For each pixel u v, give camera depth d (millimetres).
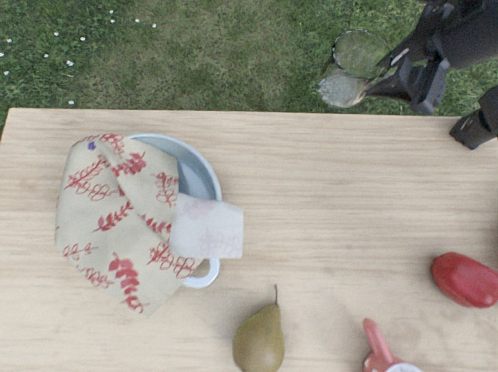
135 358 429
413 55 346
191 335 439
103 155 414
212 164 517
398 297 456
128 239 378
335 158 522
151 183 419
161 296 375
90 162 425
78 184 414
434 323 446
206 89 1244
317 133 535
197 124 539
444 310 451
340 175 513
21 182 505
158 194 412
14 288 456
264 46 1310
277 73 1269
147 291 372
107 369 425
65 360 428
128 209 401
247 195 501
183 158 486
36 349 432
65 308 448
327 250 476
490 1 237
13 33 1322
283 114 546
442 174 514
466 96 1243
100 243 378
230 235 396
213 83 1253
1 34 1319
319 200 500
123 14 1358
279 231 484
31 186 503
